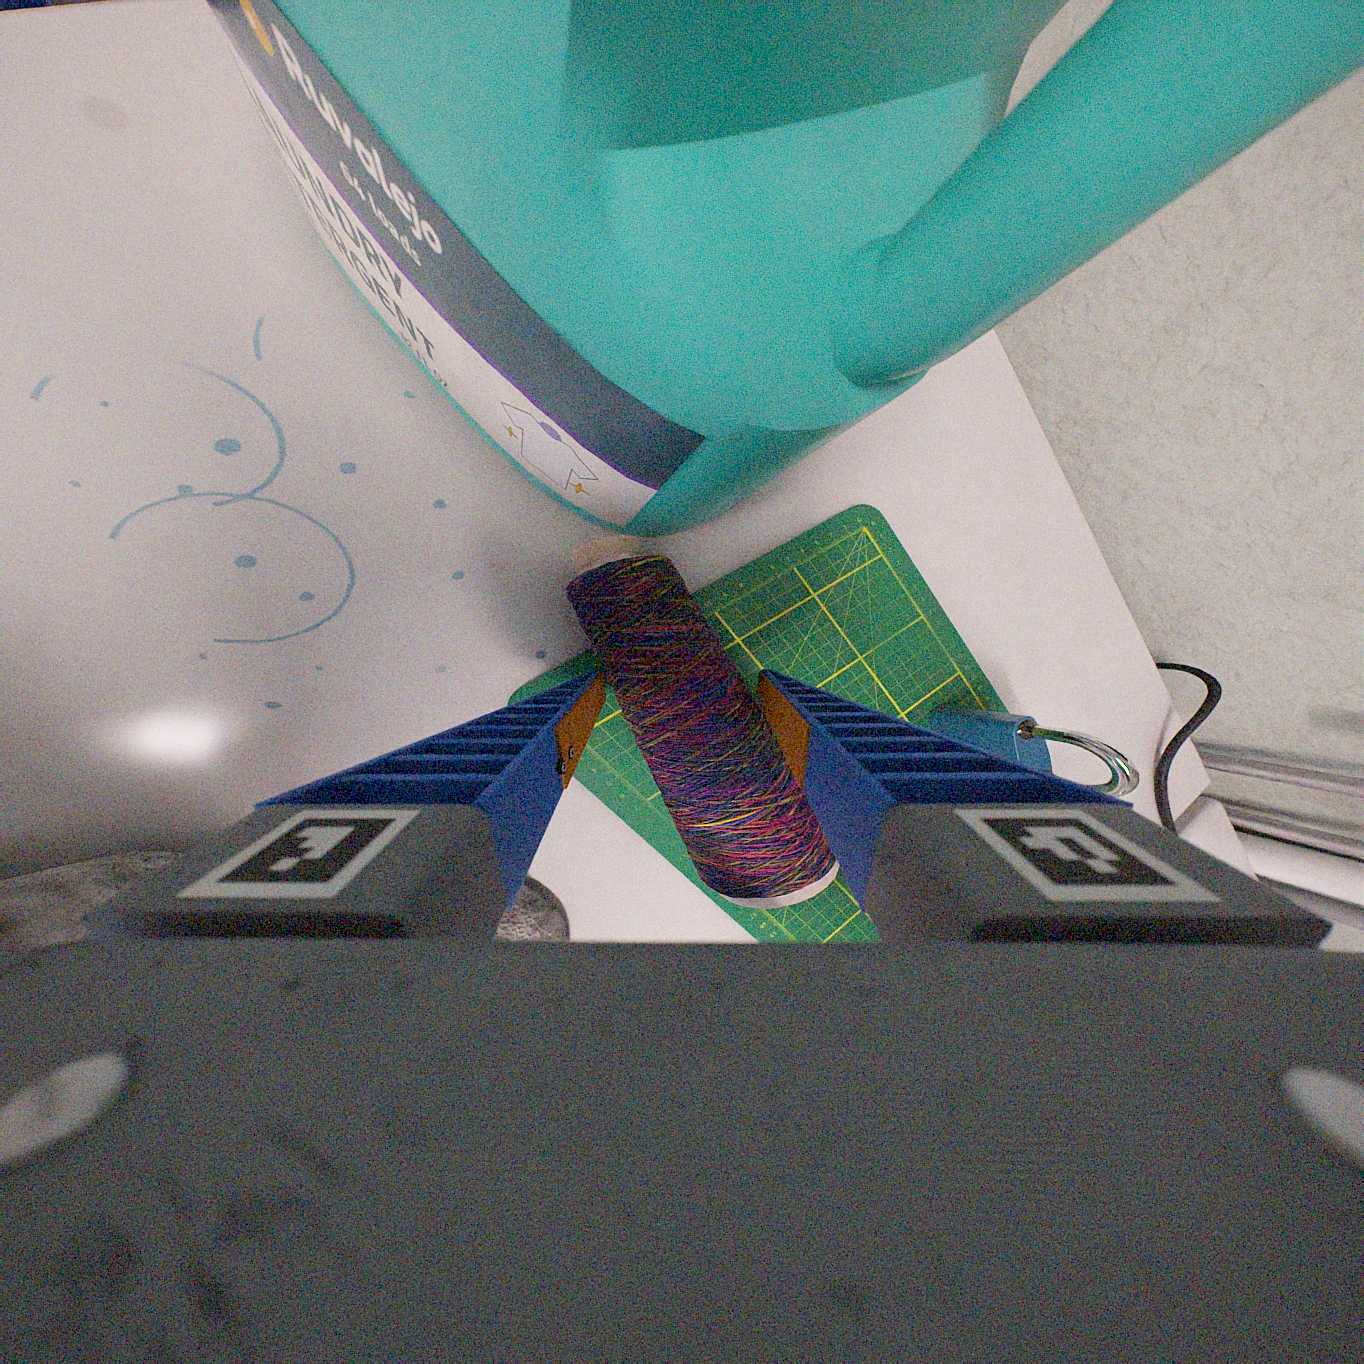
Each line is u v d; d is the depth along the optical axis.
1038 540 0.269
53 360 0.128
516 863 0.081
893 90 0.071
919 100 0.075
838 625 0.222
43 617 0.131
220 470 0.142
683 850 0.203
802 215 0.074
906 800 0.078
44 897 0.116
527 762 0.088
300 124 0.091
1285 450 0.231
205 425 0.140
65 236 0.127
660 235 0.067
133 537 0.136
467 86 0.058
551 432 0.124
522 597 0.174
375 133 0.076
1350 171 0.169
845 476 0.220
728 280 0.074
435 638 0.165
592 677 0.158
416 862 0.056
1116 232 0.059
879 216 0.080
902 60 0.067
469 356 0.117
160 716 0.141
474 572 0.168
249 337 0.141
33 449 0.128
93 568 0.134
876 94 0.070
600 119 0.055
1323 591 0.260
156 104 0.131
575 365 0.093
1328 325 0.196
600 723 0.186
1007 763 0.081
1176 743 0.315
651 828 0.197
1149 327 0.233
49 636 0.132
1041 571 0.272
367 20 0.060
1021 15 0.071
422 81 0.062
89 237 0.128
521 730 0.104
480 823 0.067
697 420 0.094
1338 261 0.184
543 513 0.175
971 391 0.243
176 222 0.134
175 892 0.051
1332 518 0.237
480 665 0.171
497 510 0.169
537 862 0.184
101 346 0.131
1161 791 0.326
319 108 0.082
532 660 0.177
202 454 0.140
